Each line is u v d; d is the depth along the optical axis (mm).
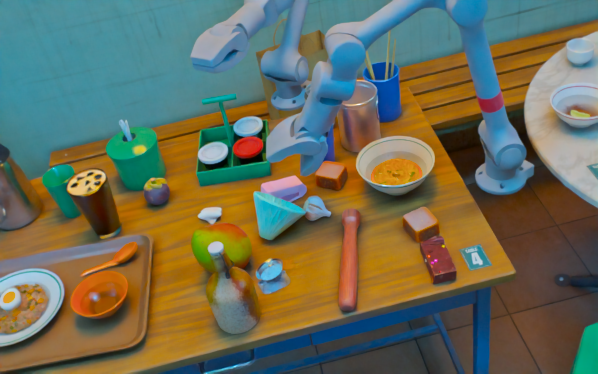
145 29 2217
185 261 1504
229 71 2369
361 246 1458
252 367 2176
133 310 1419
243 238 1411
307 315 1345
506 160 1432
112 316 1415
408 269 1392
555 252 2331
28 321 1412
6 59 2190
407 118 1758
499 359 2065
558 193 2531
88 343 1373
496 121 1413
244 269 1460
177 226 1590
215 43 1539
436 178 1577
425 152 1561
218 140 1805
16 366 1333
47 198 1740
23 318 1415
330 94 1305
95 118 2381
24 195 1645
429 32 2425
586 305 2158
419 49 2461
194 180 1704
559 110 1651
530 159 2688
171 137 2389
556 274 2263
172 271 1487
